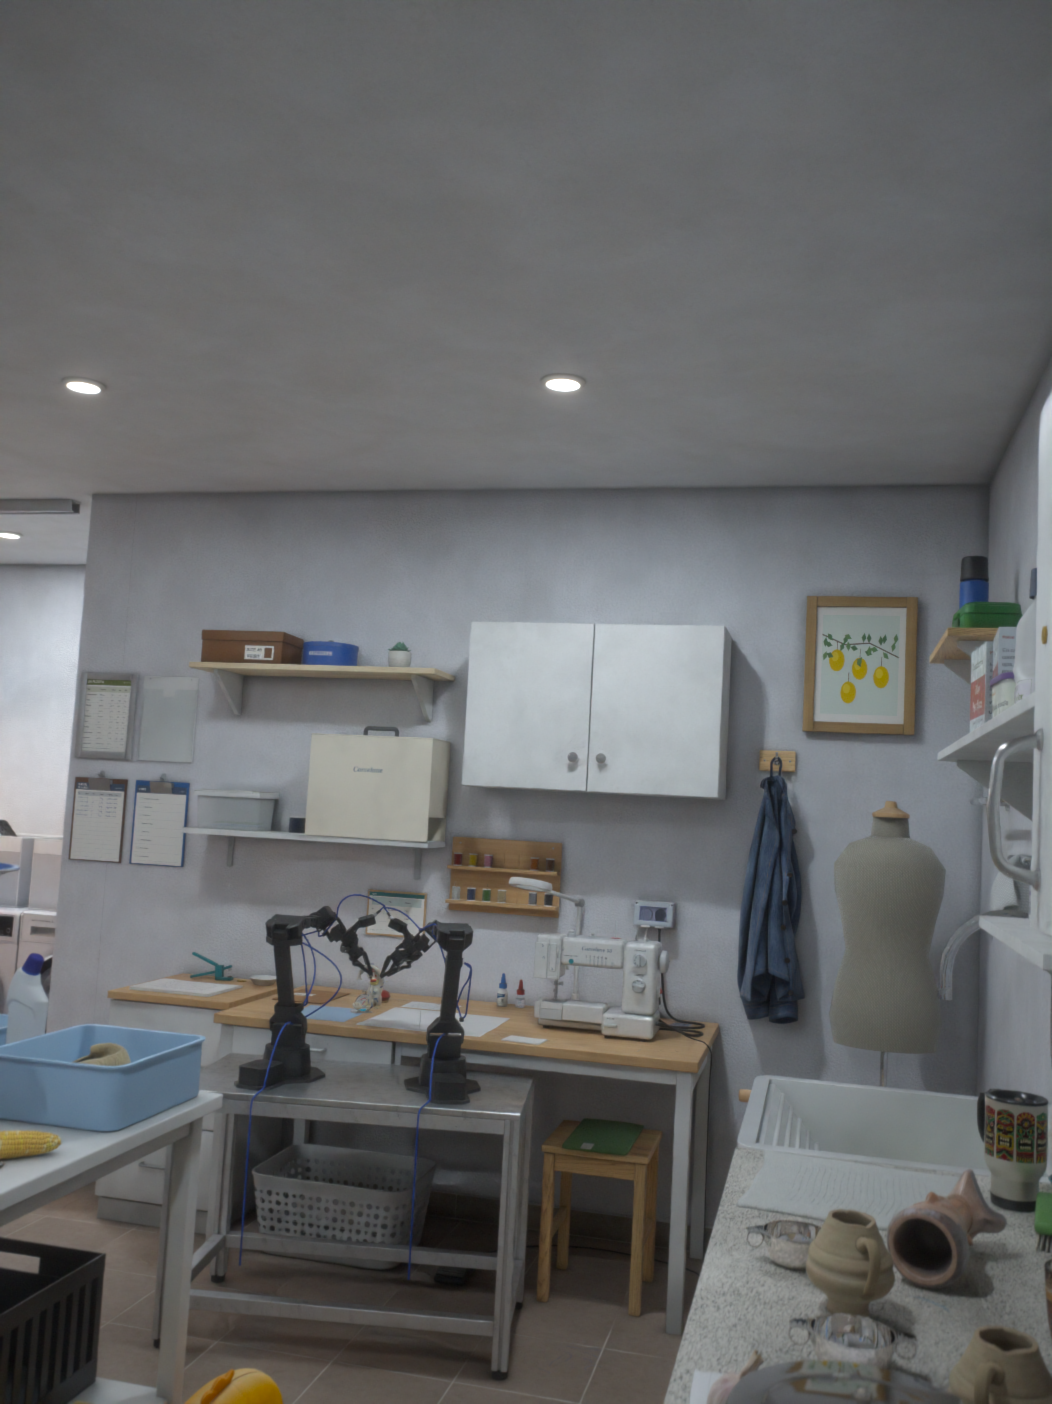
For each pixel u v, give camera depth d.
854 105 1.967
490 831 4.367
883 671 4.074
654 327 2.908
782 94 1.948
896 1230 1.453
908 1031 3.595
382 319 2.948
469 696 4.141
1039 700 1.140
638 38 1.827
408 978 4.387
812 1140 2.516
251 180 2.313
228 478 4.524
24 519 5.425
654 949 3.736
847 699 4.093
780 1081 2.560
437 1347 3.244
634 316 2.850
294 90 2.010
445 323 2.952
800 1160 1.935
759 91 1.943
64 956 4.717
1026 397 3.241
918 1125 2.489
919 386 3.202
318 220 2.459
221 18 1.833
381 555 4.567
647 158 2.160
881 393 3.269
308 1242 3.578
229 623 4.688
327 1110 3.172
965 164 2.124
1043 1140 1.752
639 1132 3.794
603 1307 3.564
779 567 4.216
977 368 3.056
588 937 3.840
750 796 4.165
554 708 4.067
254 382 3.450
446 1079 3.242
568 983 4.250
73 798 4.774
